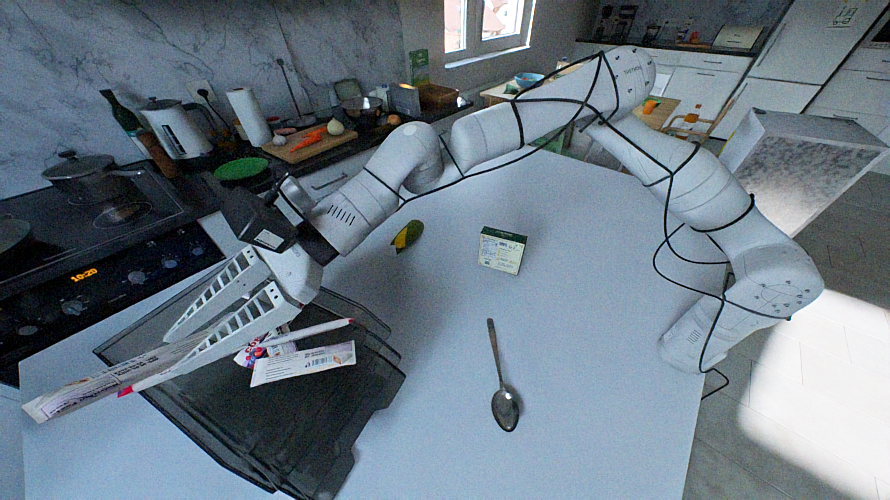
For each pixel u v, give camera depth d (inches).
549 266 34.60
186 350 11.98
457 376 24.94
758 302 18.31
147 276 36.13
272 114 58.47
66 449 21.19
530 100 14.55
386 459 20.60
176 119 41.83
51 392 9.52
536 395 23.73
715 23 133.11
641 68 14.94
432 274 33.78
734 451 46.47
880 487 43.04
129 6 39.42
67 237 32.31
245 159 45.64
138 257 34.61
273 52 54.05
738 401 52.06
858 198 100.54
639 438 21.43
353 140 52.63
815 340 60.78
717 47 126.04
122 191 39.25
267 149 48.20
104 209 36.37
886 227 88.55
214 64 48.55
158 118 40.76
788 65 110.60
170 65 44.75
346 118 61.46
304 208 13.22
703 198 16.67
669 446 21.05
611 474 19.87
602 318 29.16
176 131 42.32
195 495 19.21
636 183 48.86
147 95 44.30
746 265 18.56
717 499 42.17
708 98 132.57
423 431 21.87
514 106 14.92
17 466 34.57
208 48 47.15
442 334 27.95
